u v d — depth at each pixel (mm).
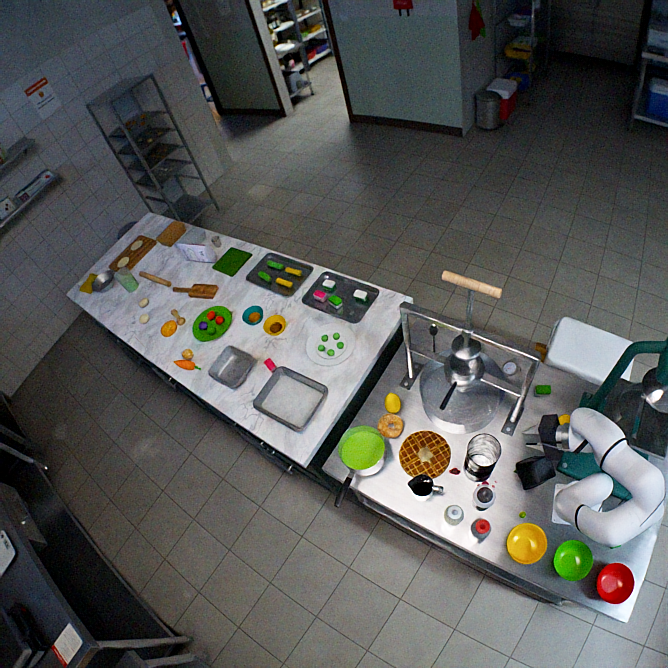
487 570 1537
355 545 1893
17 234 2707
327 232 3310
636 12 3520
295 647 1636
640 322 2219
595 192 2973
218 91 5153
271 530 2020
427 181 3454
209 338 1749
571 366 1491
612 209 2824
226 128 5141
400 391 1494
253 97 4921
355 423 1458
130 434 2561
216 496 2192
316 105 4942
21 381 3118
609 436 783
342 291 1758
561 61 4684
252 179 4100
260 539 2000
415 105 3800
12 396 3058
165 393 2703
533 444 1032
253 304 1831
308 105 4997
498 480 1224
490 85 3746
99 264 2362
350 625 1661
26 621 1048
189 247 2006
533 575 1024
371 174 3685
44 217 2860
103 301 2122
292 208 3618
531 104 4009
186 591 1885
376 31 3320
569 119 3705
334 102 4887
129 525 2169
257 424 1471
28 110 2391
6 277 2740
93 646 1068
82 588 1776
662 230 2593
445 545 1631
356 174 3735
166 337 1835
